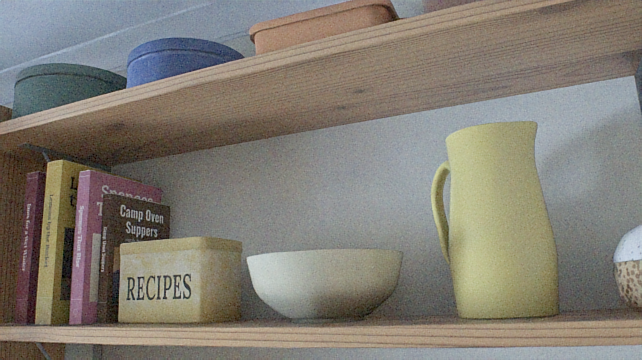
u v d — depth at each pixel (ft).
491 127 1.866
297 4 2.894
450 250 1.919
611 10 1.622
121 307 2.411
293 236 2.670
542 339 1.465
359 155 2.607
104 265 2.498
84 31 3.253
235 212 2.844
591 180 2.147
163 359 2.850
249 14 3.008
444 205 2.383
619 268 1.671
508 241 1.743
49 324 2.400
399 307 2.375
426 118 2.501
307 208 2.668
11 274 2.900
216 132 2.705
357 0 2.099
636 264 1.592
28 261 2.565
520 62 1.992
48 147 2.842
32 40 3.326
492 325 1.529
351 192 2.586
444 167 2.171
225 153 2.951
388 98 2.323
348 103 2.366
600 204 2.115
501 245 1.745
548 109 2.276
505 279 1.724
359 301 1.920
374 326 1.678
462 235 1.849
